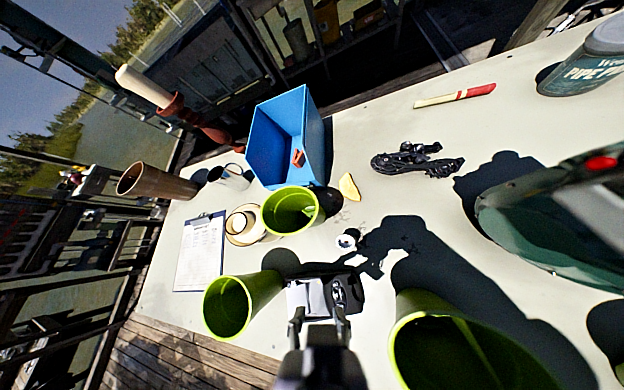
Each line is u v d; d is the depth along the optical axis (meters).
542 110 0.227
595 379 0.144
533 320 0.169
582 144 0.198
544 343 0.162
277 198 0.260
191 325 0.361
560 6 0.623
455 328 0.180
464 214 0.224
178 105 0.251
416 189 0.261
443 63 1.254
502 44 1.110
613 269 0.096
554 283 0.172
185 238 0.478
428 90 0.312
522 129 0.229
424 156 0.239
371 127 0.339
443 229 0.228
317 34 1.374
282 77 1.731
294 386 0.071
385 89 1.407
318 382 0.069
